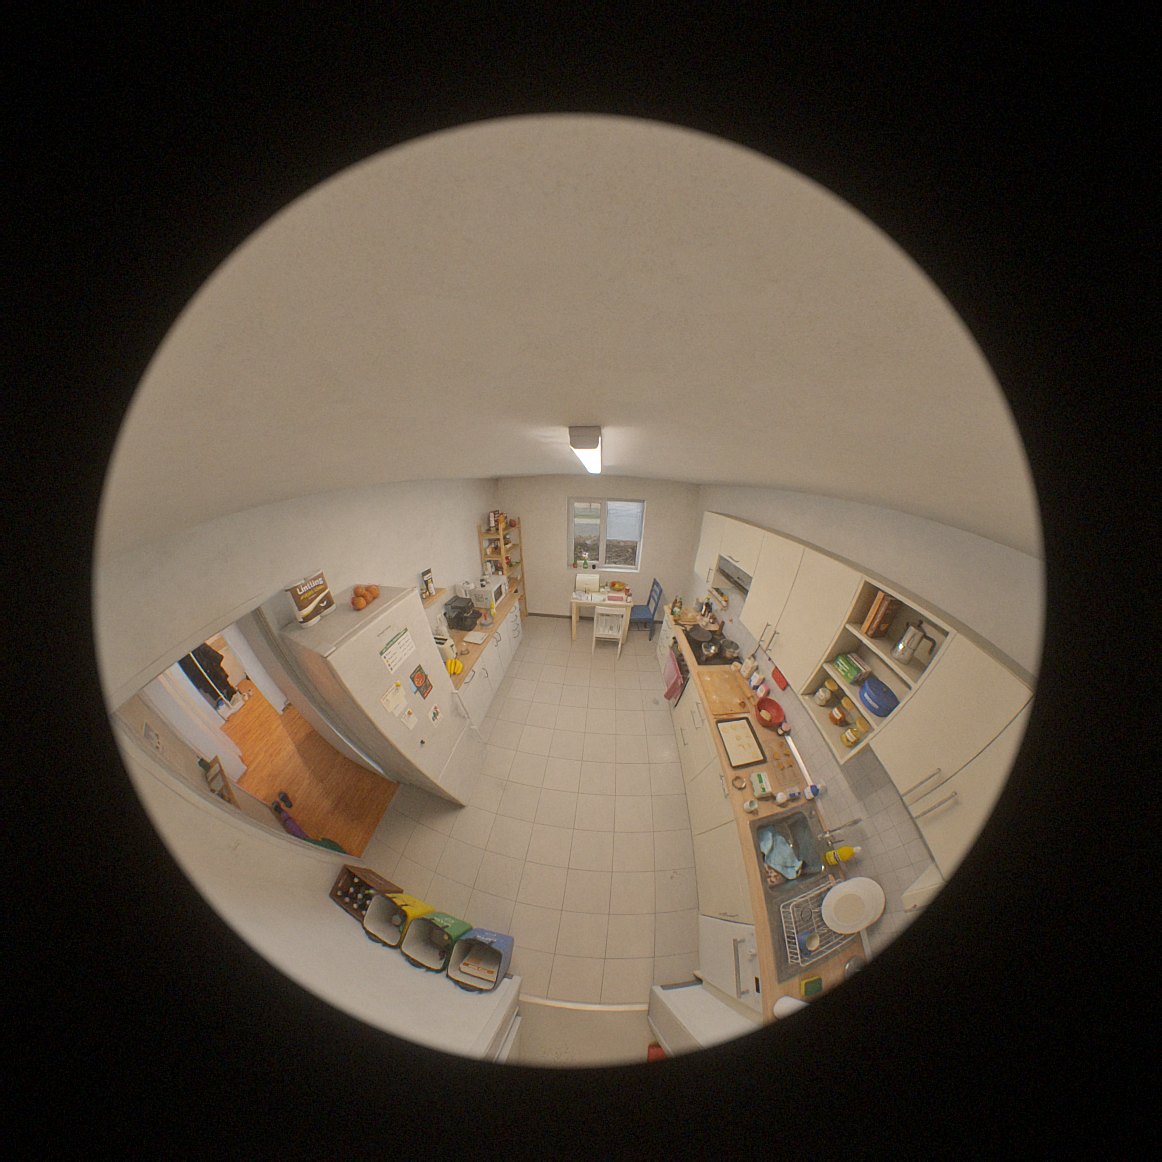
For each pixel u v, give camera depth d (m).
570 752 1.931
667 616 2.607
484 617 2.552
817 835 0.381
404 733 0.881
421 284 0.056
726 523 1.729
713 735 1.184
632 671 2.952
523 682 2.790
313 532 0.813
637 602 3.859
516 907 0.659
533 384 0.271
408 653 0.983
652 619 3.358
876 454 0.163
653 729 2.118
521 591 4.073
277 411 0.103
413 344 0.121
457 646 2.061
